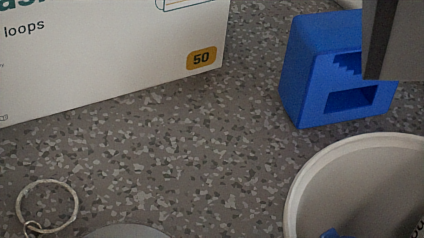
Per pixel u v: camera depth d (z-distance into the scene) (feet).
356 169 0.640
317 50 0.906
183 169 0.915
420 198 0.654
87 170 0.892
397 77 0.207
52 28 0.874
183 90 1.049
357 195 0.668
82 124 0.963
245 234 0.833
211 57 1.076
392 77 0.208
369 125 1.023
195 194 0.880
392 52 0.187
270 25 1.213
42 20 0.858
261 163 0.939
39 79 0.915
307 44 0.922
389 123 1.031
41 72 0.910
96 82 0.977
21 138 0.923
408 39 0.177
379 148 0.628
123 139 0.949
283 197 0.891
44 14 0.854
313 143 0.981
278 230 0.842
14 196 0.835
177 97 1.034
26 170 0.876
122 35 0.948
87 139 0.940
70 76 0.943
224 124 0.997
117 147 0.935
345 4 1.266
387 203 0.675
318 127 1.010
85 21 0.897
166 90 1.045
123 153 0.927
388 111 1.054
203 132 0.979
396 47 0.184
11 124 0.938
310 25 0.949
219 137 0.974
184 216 0.847
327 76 0.937
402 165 0.641
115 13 0.917
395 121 1.036
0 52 0.851
